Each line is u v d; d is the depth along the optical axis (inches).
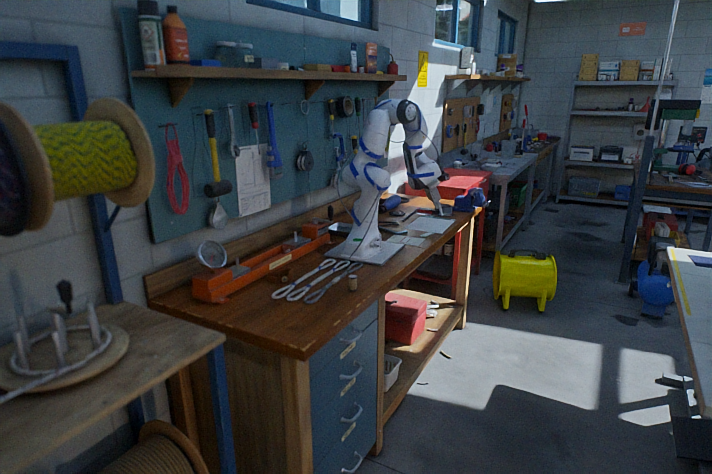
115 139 46.54
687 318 71.83
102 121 47.42
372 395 78.14
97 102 48.81
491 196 217.60
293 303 64.47
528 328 128.59
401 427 91.46
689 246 170.45
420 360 101.17
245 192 78.55
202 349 49.91
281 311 62.20
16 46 46.04
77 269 56.54
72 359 45.06
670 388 103.21
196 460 59.23
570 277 162.60
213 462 73.81
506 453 85.01
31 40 48.47
